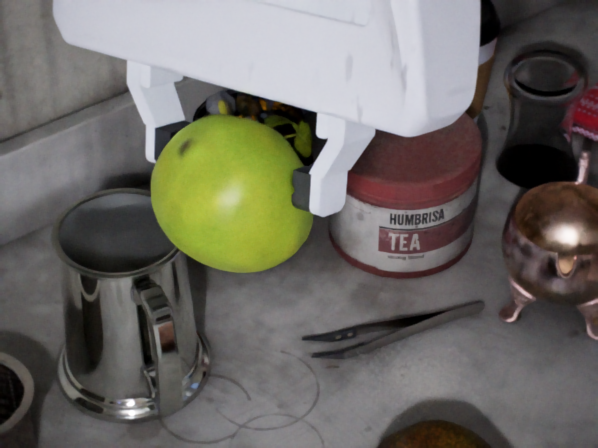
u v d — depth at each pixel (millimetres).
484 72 1258
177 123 731
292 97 658
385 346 1132
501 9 1394
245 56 668
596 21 1418
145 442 1070
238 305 1163
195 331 1097
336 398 1097
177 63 693
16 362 1041
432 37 615
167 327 999
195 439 1072
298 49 650
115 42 713
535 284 1110
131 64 721
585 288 1102
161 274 1024
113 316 1032
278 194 680
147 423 1082
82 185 1223
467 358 1123
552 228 1176
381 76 627
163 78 723
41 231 1223
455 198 1148
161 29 694
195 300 1167
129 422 1081
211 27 676
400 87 622
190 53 687
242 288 1176
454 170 1137
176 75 729
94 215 1073
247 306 1162
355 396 1098
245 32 665
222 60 676
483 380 1108
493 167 1274
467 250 1202
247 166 675
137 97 724
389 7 612
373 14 623
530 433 1073
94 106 1204
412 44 611
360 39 630
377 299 1167
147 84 718
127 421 1081
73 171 1210
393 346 1132
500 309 1158
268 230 681
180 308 1056
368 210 1149
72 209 1054
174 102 734
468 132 1168
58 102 1189
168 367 1015
